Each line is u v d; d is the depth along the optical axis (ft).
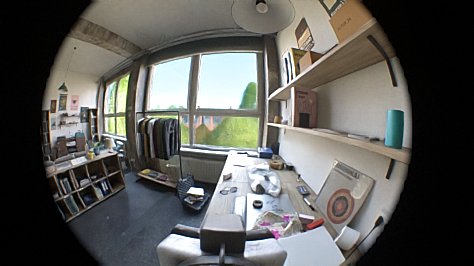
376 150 0.315
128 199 3.845
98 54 3.630
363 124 0.829
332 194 1.199
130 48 4.851
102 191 3.064
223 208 1.762
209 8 3.498
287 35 3.230
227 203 1.911
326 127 1.889
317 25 1.319
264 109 6.374
